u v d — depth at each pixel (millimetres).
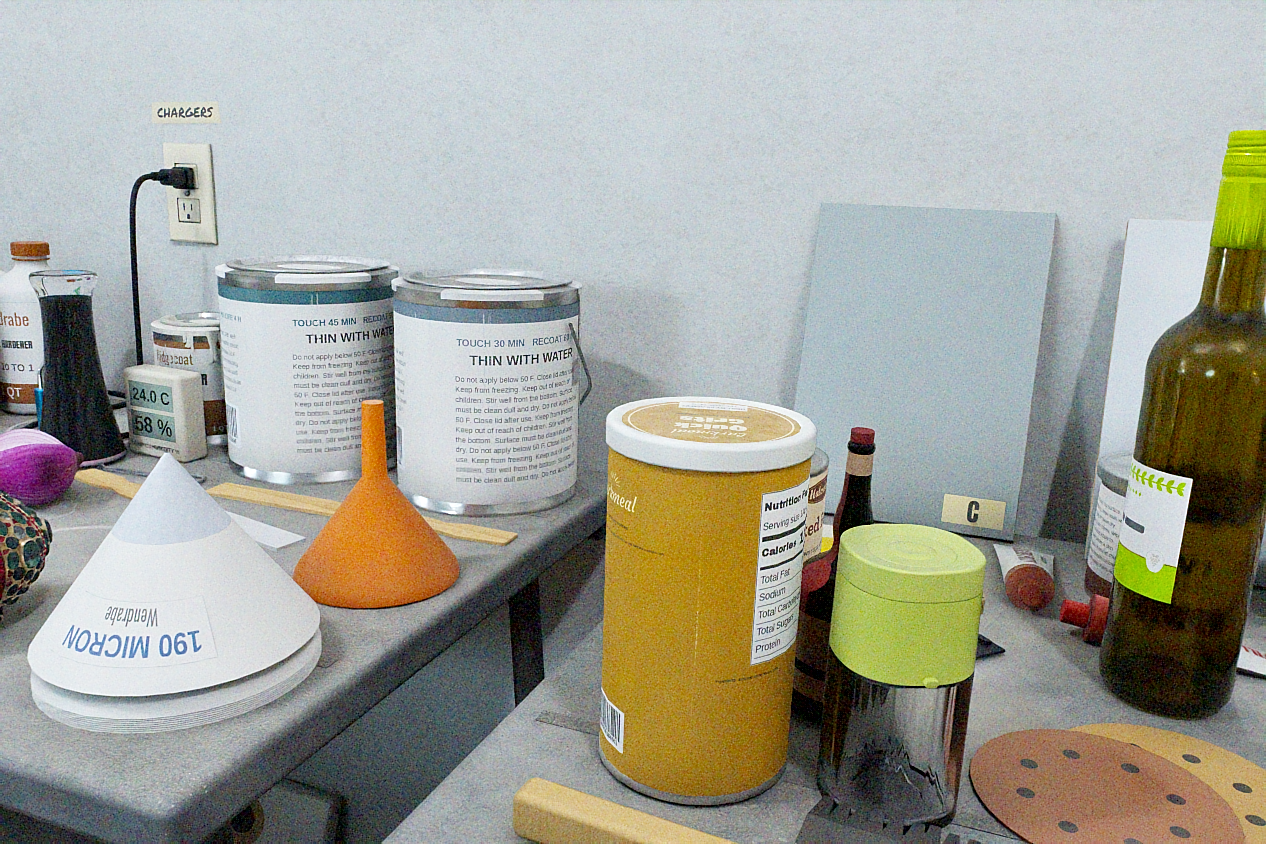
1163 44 816
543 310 856
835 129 923
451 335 843
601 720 525
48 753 519
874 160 916
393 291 892
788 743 551
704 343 1014
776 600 477
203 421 1012
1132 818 493
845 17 899
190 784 499
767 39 927
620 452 471
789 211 954
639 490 466
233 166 1177
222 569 576
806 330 928
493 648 1192
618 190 1012
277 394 927
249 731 545
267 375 924
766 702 489
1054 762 538
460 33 1037
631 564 477
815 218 947
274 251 1182
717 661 472
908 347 896
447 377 853
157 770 508
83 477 940
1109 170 849
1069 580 788
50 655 554
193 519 577
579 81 1002
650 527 465
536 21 1004
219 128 1173
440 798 494
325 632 660
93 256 1287
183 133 1193
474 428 861
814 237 951
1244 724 587
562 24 995
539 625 988
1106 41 830
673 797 491
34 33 1243
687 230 995
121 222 1258
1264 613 740
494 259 1079
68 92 1243
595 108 1002
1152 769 534
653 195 999
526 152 1039
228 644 560
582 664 630
